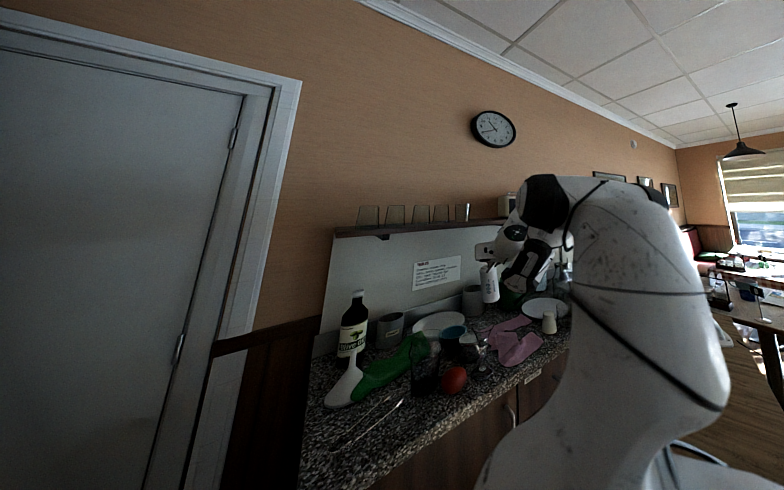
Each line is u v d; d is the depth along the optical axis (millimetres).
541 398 709
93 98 583
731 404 518
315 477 404
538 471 141
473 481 544
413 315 923
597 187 282
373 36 1039
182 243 632
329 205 841
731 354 687
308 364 741
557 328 874
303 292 761
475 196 1246
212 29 726
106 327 545
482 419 582
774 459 407
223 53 733
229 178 697
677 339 145
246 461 634
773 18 1209
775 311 1224
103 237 561
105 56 595
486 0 1075
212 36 723
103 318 545
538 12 1147
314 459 433
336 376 644
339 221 852
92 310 538
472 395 573
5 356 473
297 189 792
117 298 560
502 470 152
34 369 488
